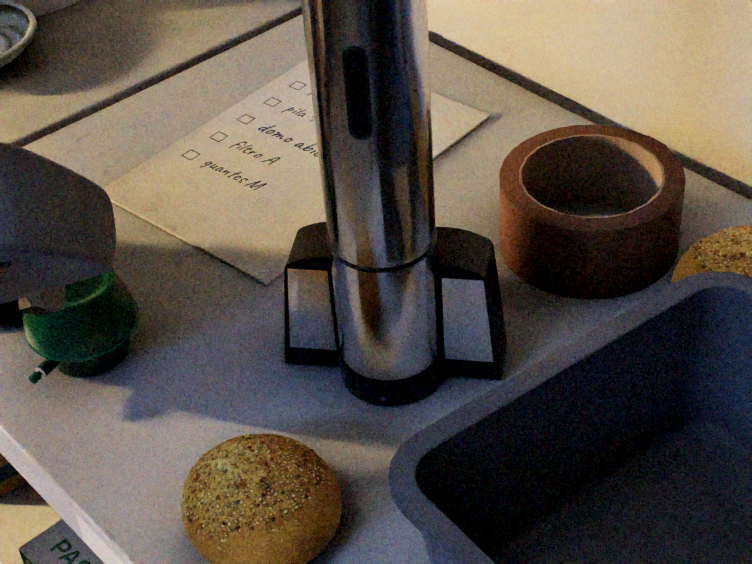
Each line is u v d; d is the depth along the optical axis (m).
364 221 0.605
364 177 0.589
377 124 0.570
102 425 0.688
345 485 0.645
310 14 0.549
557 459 0.600
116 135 0.891
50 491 0.674
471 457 0.563
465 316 0.664
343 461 0.657
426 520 0.517
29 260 0.547
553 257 0.721
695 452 0.639
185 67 0.959
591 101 0.880
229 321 0.742
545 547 0.604
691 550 0.597
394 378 0.669
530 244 0.727
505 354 0.705
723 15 0.762
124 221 0.819
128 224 0.816
